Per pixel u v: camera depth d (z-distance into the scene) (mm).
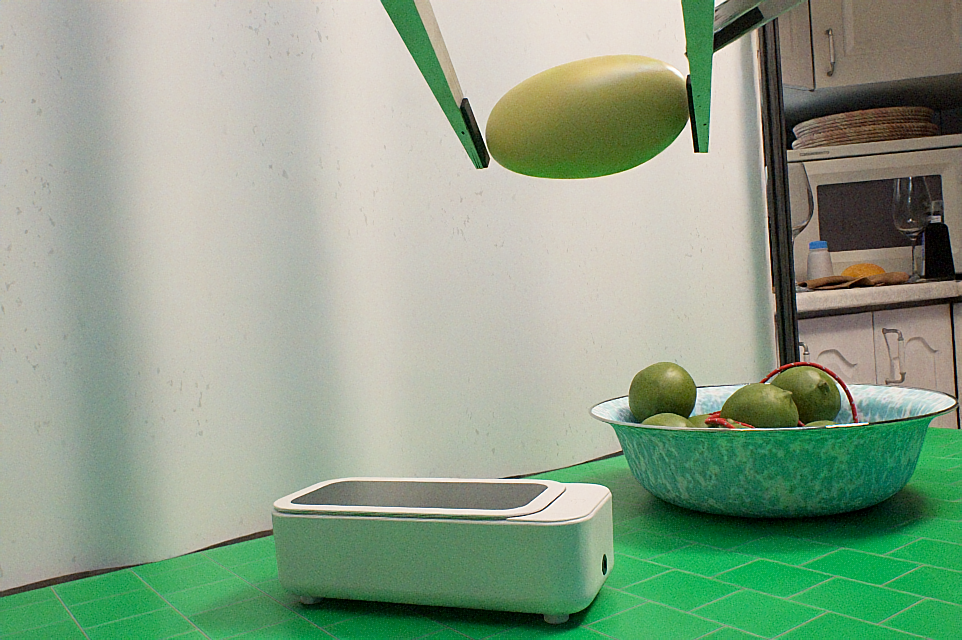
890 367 1577
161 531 643
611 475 837
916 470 767
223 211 698
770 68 1105
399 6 278
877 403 761
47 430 616
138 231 642
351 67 767
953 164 1890
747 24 328
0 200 601
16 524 600
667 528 633
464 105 313
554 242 899
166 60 666
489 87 865
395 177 807
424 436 819
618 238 983
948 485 705
